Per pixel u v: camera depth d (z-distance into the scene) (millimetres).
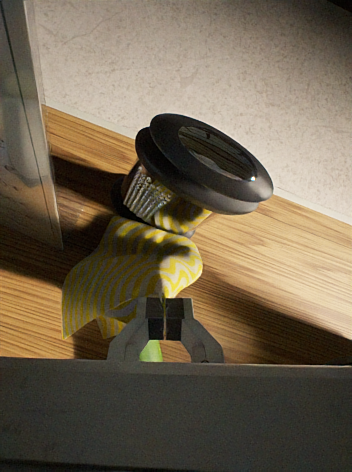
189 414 102
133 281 205
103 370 118
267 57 440
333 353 429
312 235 431
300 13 448
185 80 424
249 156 173
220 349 132
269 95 438
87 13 411
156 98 419
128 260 252
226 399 106
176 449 93
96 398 108
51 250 389
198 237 411
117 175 401
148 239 359
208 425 99
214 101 428
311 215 431
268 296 420
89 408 106
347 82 454
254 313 417
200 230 412
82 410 105
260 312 418
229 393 107
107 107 410
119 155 402
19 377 117
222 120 429
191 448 93
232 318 413
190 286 408
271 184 179
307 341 425
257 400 105
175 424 100
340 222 436
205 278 411
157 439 96
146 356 347
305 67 446
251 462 89
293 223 428
